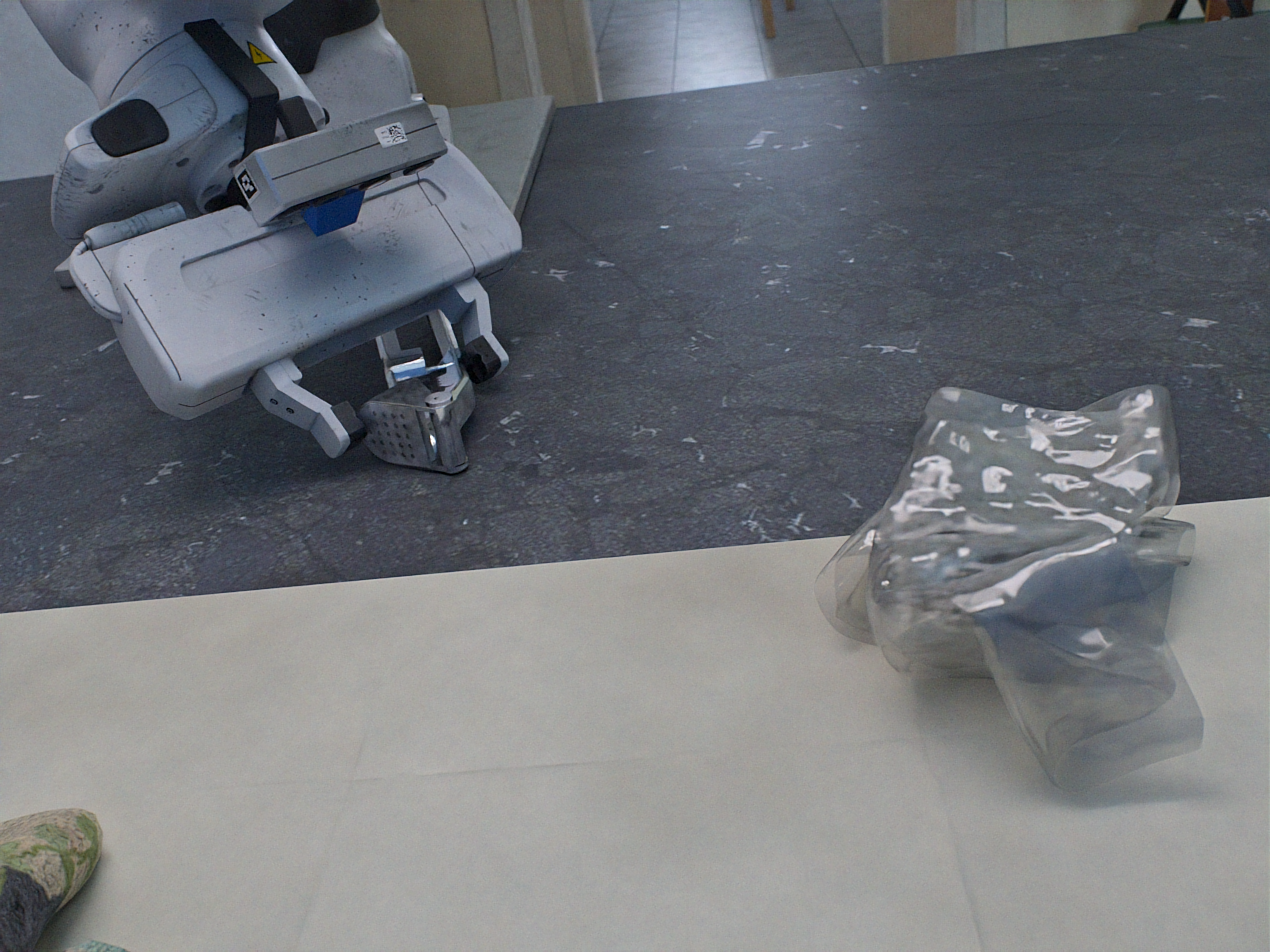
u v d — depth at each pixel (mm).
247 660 422
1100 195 695
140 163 506
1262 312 543
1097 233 648
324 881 330
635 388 564
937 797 326
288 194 478
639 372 578
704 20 5026
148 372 497
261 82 520
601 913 308
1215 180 691
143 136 505
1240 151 726
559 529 468
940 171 771
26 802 375
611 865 321
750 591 416
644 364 585
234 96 524
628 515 470
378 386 606
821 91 983
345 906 322
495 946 304
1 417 638
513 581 441
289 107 493
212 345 495
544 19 3617
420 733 377
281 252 534
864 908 299
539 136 931
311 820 351
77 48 542
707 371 569
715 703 370
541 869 323
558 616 419
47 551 509
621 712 372
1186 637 366
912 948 287
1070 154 764
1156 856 300
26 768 389
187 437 586
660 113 993
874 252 668
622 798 341
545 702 381
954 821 318
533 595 432
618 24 5215
